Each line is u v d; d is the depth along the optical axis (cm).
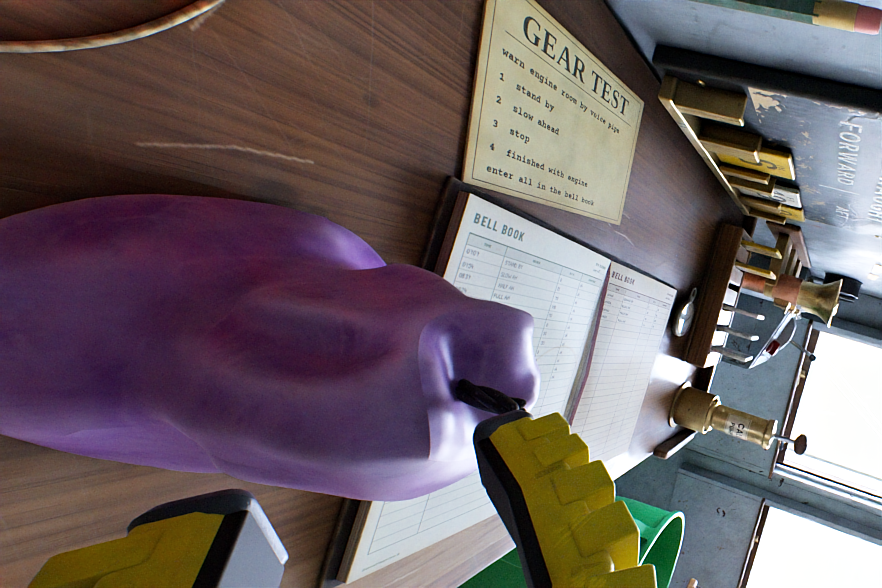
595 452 41.6
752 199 54.5
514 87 22.2
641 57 32.2
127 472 13.1
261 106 13.6
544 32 23.0
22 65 9.8
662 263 46.2
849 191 45.4
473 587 109.8
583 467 9.5
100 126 11.0
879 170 37.7
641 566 7.7
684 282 54.1
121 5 10.8
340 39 15.0
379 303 11.0
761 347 122.7
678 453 229.4
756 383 179.0
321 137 15.3
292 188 15.0
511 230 23.7
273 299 10.2
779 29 25.4
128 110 11.3
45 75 10.1
